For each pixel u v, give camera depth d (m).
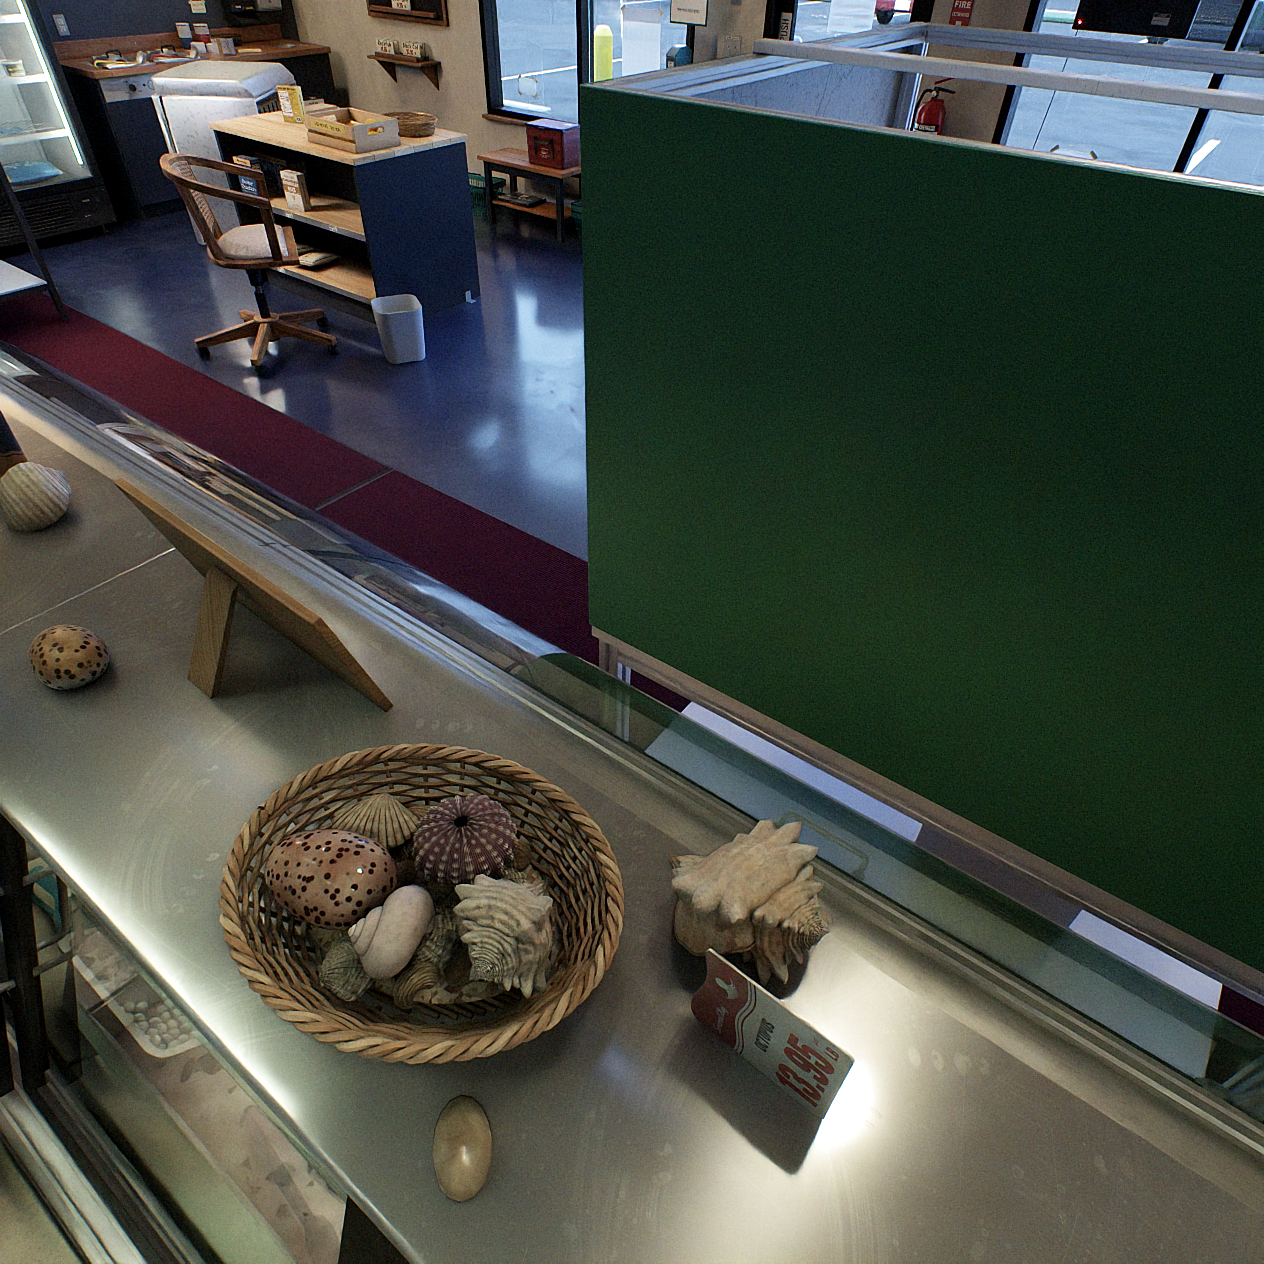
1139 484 0.846
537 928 0.471
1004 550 0.974
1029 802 1.156
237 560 0.651
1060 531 0.922
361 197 4.095
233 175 4.681
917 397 0.937
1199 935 1.104
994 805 1.198
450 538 3.101
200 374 4.088
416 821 0.569
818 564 1.153
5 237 5.212
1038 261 0.793
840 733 1.310
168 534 0.759
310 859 0.508
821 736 1.340
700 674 1.441
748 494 1.161
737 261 0.980
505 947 0.462
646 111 0.947
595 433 1.277
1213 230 0.702
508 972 0.466
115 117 5.519
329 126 4.048
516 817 0.595
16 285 4.320
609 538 1.391
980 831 1.250
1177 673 0.929
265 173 4.721
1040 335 0.827
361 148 4.038
